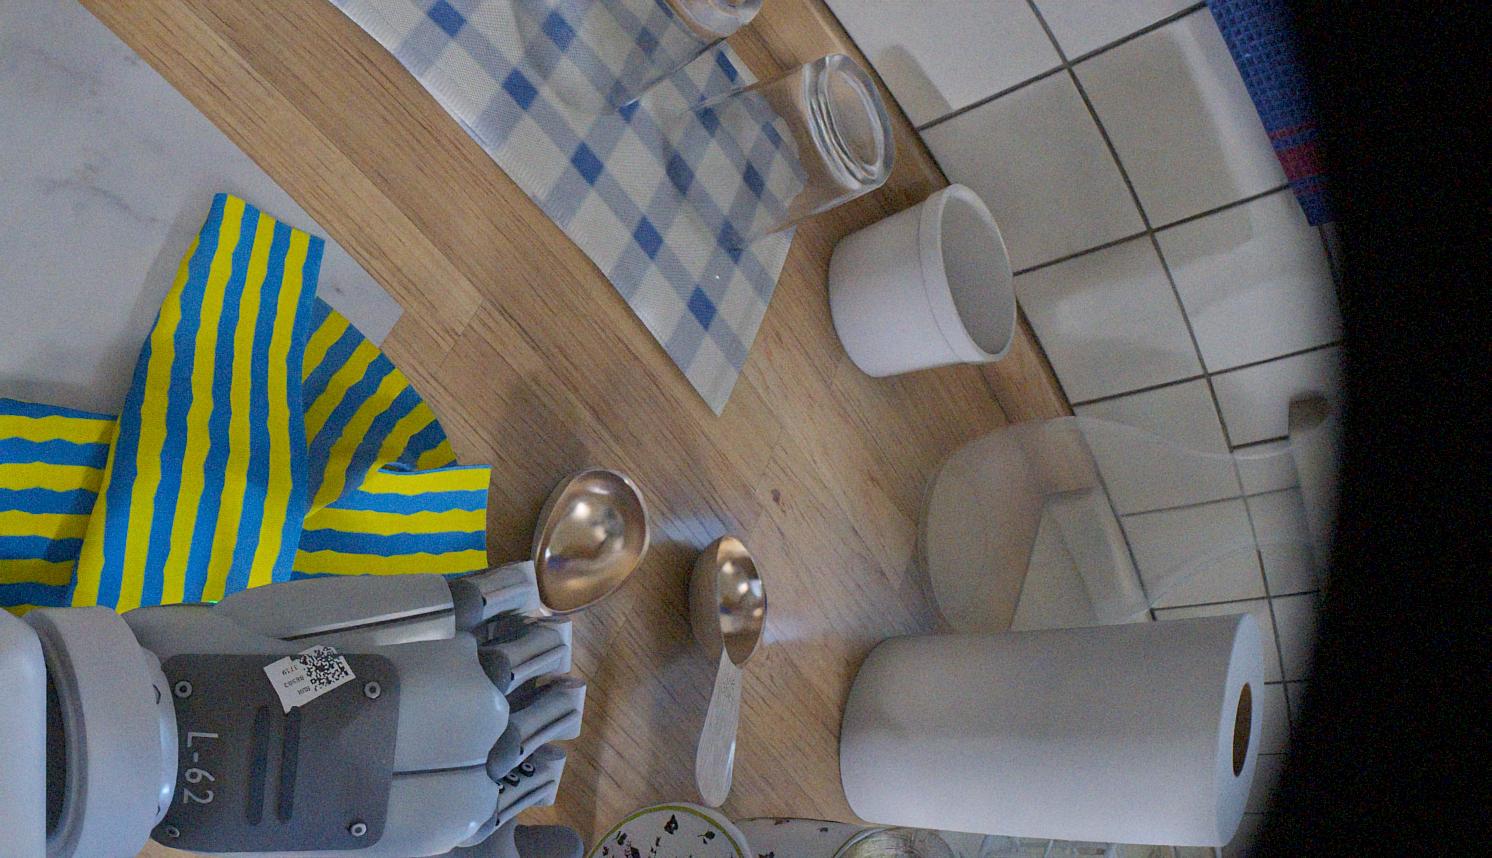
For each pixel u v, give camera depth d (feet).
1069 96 1.245
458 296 1.389
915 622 1.574
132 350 1.254
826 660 1.490
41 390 1.219
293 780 0.570
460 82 1.430
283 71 1.376
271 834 0.576
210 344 1.240
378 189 1.383
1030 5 1.211
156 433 1.177
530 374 1.400
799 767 1.443
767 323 1.554
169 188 1.299
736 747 1.410
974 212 1.449
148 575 1.157
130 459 1.166
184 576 1.175
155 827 0.589
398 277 1.368
